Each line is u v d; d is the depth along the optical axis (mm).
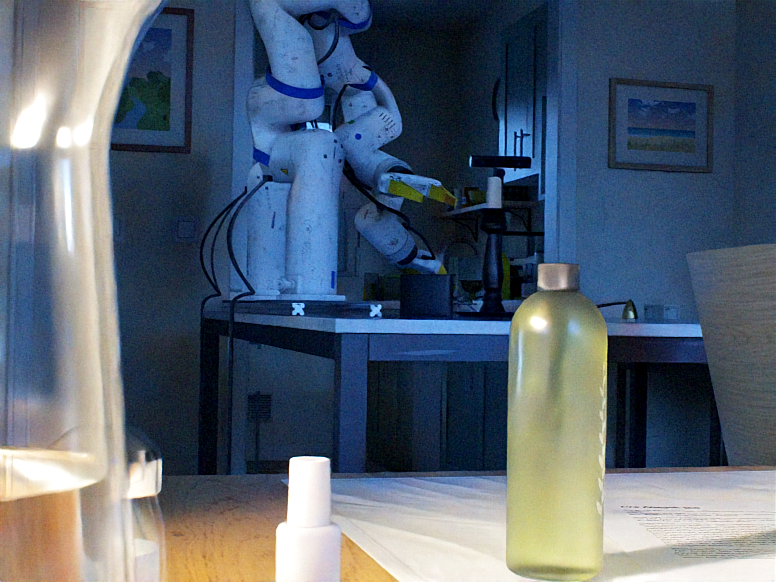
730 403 1429
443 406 5402
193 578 544
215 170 3726
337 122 7100
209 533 653
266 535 651
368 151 2441
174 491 798
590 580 551
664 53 4106
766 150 3971
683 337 1758
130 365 3655
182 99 3692
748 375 1362
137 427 3658
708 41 4148
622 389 3966
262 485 832
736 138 4155
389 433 6311
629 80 4051
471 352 1675
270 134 2271
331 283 2212
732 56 4170
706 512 742
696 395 4120
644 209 4081
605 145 4048
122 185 3656
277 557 482
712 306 1422
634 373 3543
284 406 6949
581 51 4031
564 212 3996
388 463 6576
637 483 868
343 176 2654
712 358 1472
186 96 3687
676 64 4117
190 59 3691
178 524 678
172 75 3685
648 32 4093
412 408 5894
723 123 4158
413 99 7161
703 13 4145
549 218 4056
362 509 736
